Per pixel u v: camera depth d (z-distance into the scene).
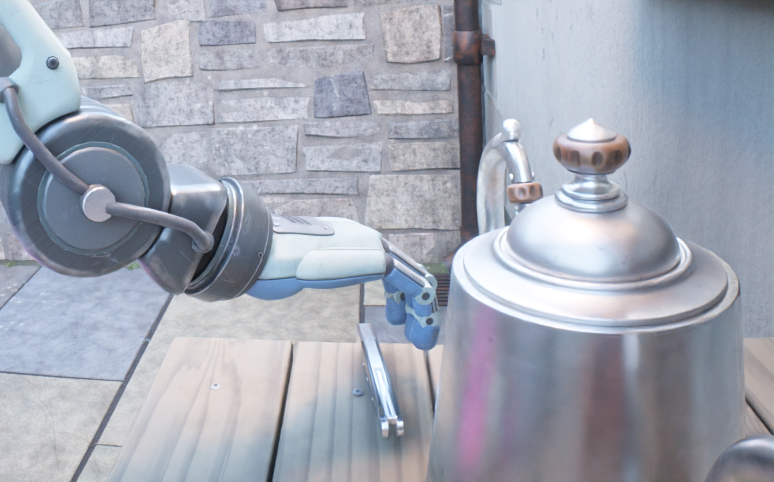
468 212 2.176
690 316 0.223
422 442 0.411
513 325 0.243
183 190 0.370
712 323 0.221
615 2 1.046
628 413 0.221
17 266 2.783
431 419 0.431
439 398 0.287
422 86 2.335
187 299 2.382
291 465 0.406
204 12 2.488
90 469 1.588
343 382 0.482
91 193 0.335
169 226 0.349
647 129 0.943
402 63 2.345
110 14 2.574
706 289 0.233
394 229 2.421
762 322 0.642
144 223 0.355
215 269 0.379
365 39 2.366
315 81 2.426
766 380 0.408
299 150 2.470
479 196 0.393
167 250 0.366
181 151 2.579
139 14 2.547
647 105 0.940
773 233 0.624
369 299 2.240
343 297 2.275
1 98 0.333
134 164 0.351
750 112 0.665
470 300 0.262
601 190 0.257
